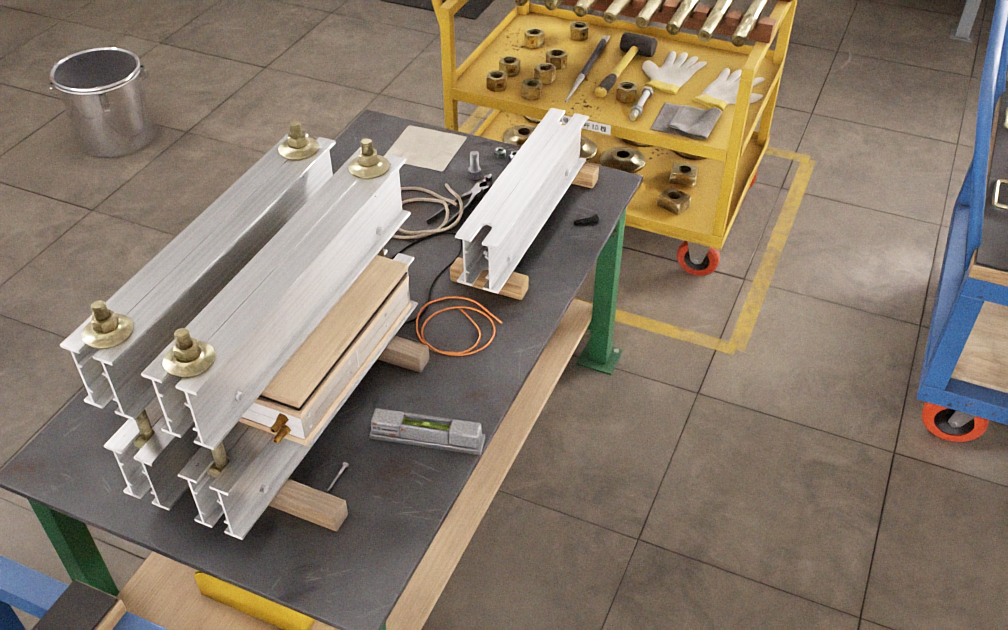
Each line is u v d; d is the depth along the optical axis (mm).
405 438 1748
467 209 2233
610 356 2718
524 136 3162
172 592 2015
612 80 2860
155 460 1532
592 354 2689
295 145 1722
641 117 2764
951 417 2436
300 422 1513
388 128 2489
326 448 1750
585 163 2304
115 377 1413
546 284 2060
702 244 2822
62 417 1806
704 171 3063
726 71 2919
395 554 1592
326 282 1617
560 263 2109
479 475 2224
